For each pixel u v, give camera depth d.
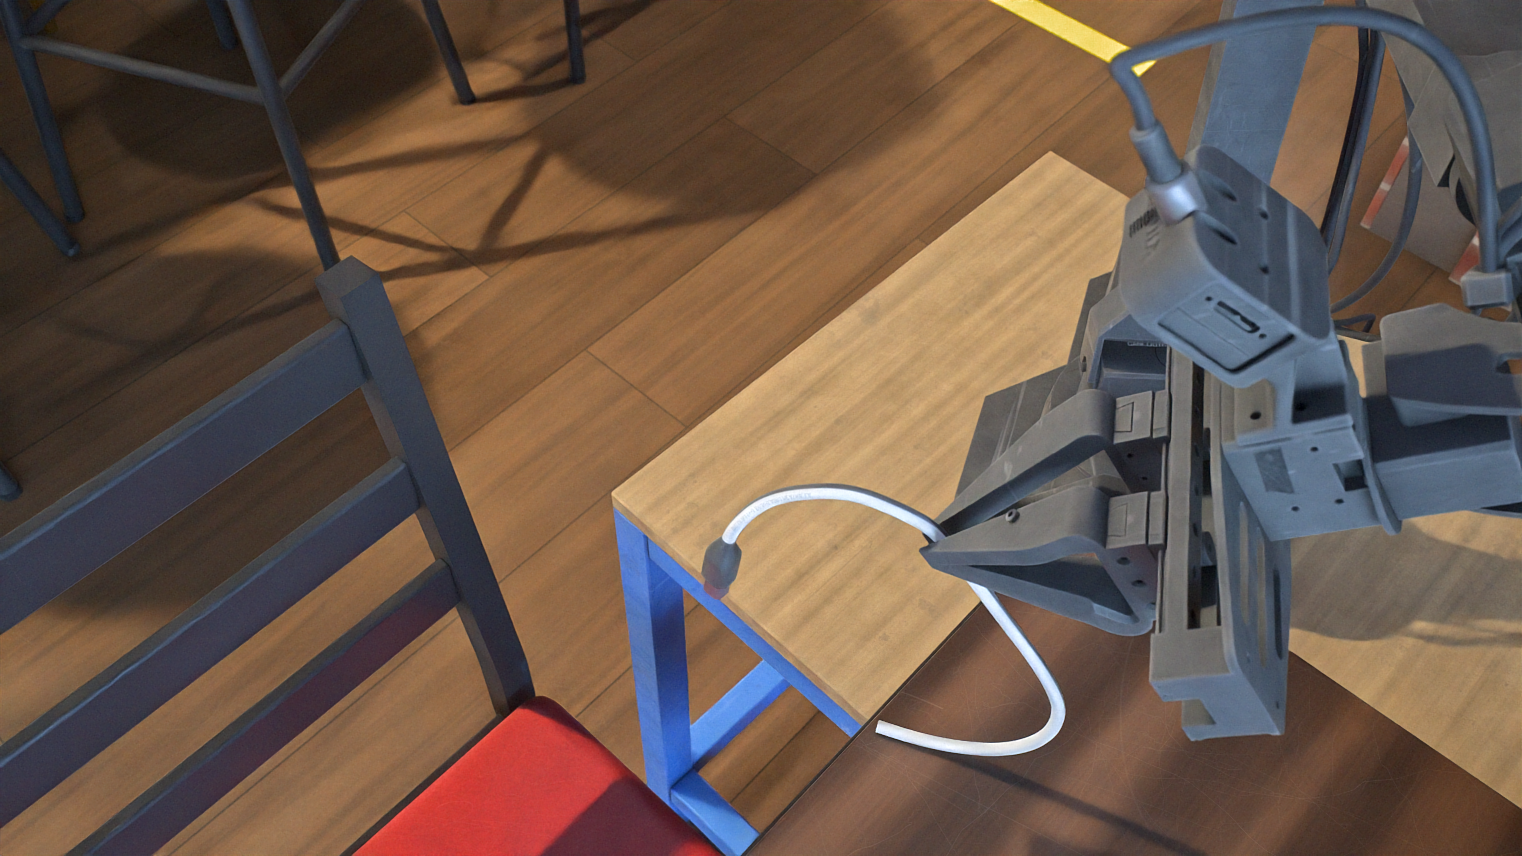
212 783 0.728
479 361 1.685
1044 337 0.963
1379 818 0.571
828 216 1.852
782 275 1.783
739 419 0.914
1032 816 0.568
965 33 2.102
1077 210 1.042
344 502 0.703
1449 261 1.797
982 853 0.559
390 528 0.741
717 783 1.358
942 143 1.946
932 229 1.840
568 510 1.553
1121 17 2.132
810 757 1.377
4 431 1.607
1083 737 0.590
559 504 1.558
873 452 0.899
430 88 2.000
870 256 1.807
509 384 1.664
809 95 2.006
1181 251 0.321
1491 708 0.795
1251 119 0.673
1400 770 0.584
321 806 1.338
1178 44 0.304
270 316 1.724
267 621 0.704
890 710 0.596
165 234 1.808
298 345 0.637
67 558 0.593
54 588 0.598
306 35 2.069
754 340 1.714
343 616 1.465
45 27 2.050
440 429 1.620
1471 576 0.849
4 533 1.522
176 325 1.712
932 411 0.921
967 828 0.565
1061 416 0.435
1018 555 0.417
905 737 0.584
